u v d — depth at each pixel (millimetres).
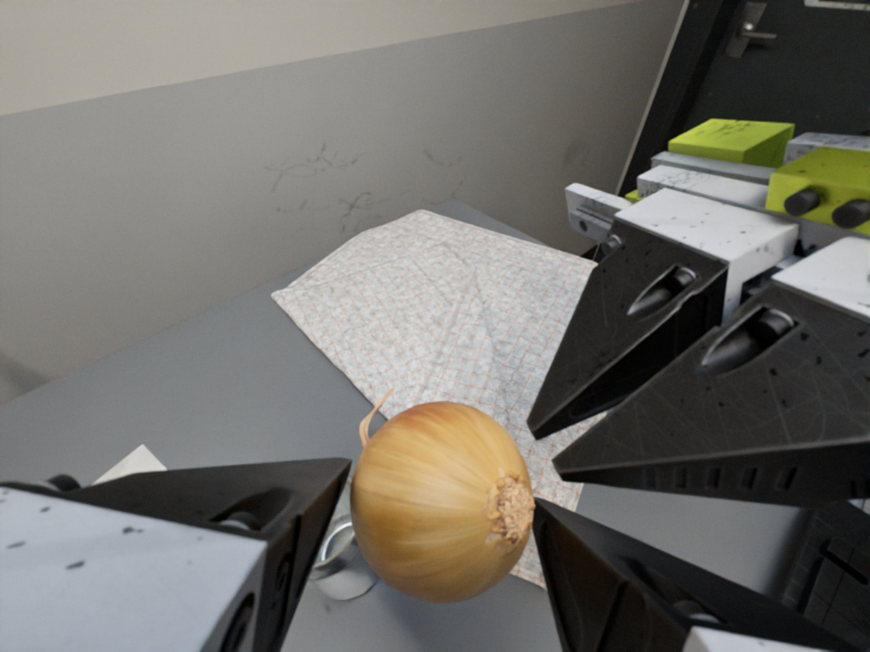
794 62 1188
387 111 709
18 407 422
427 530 79
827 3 82
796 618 59
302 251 753
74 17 398
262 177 621
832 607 253
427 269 575
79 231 499
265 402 421
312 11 541
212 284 664
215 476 70
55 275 507
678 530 321
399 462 86
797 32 1152
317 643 273
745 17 1219
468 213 707
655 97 1394
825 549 280
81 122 444
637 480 84
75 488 53
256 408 415
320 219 740
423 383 421
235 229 638
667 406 81
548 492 342
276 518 56
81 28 405
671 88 1342
